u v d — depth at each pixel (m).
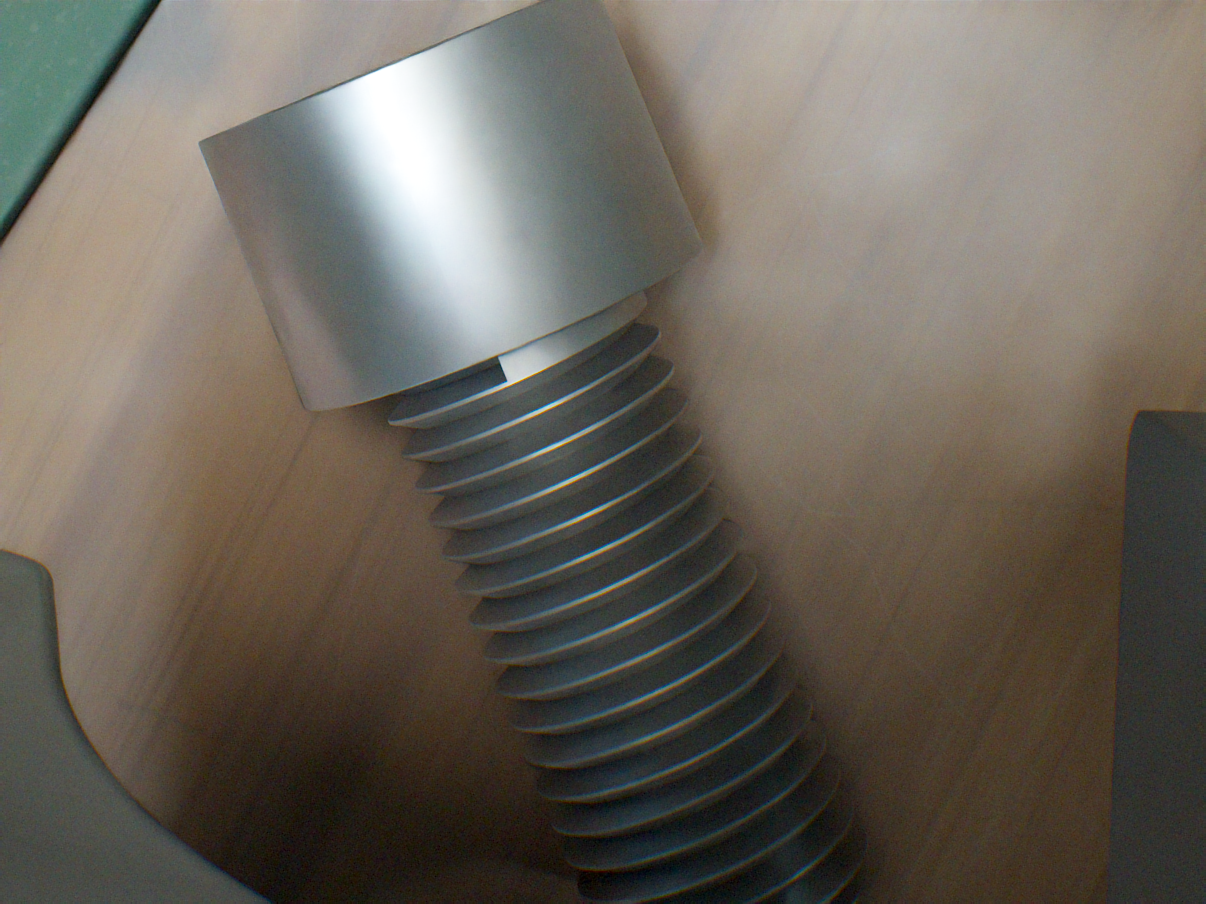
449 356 0.170
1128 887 0.134
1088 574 0.190
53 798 0.075
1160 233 0.191
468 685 0.198
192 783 0.201
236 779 0.200
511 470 0.176
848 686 0.193
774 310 0.196
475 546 0.179
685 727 0.175
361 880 0.198
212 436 0.203
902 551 0.193
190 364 0.204
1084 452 0.191
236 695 0.201
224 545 0.202
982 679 0.191
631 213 0.174
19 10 0.205
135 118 0.206
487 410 0.177
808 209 0.196
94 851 0.071
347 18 0.204
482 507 0.177
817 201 0.196
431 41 0.202
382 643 0.199
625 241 0.173
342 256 0.172
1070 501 0.191
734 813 0.175
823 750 0.180
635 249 0.173
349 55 0.203
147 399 0.204
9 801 0.075
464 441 0.176
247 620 0.201
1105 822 0.189
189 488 0.203
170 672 0.202
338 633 0.200
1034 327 0.192
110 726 0.202
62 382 0.205
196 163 0.205
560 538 0.176
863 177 0.196
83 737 0.079
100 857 0.071
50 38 0.205
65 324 0.206
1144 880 0.130
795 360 0.195
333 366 0.175
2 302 0.207
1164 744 0.125
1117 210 0.192
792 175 0.197
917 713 0.192
